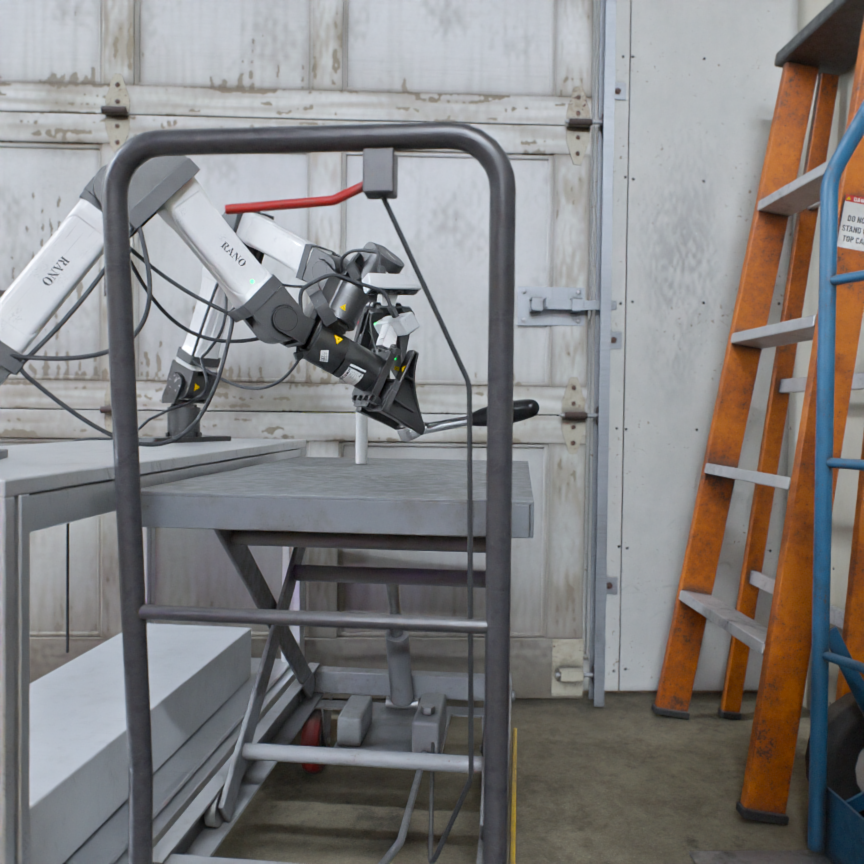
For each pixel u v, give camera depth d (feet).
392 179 2.474
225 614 2.735
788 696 4.548
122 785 3.645
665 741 5.653
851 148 4.016
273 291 3.544
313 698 5.116
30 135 6.178
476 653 6.399
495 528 2.583
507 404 2.537
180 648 4.919
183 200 3.379
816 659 4.155
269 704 5.062
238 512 2.929
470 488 2.609
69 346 6.268
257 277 3.534
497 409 2.536
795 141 5.776
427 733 4.236
